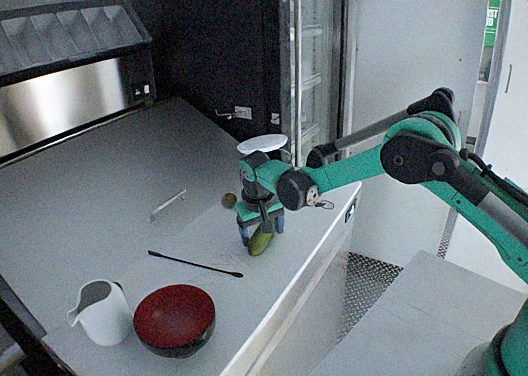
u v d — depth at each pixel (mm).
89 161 755
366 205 1809
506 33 1034
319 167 459
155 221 721
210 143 976
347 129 1619
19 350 546
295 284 602
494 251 1473
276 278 593
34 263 544
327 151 471
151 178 799
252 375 555
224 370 434
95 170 745
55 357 438
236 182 907
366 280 1889
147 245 672
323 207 780
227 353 458
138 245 664
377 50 1450
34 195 635
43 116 717
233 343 474
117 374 420
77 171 722
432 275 530
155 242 685
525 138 1122
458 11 1213
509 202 251
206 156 931
